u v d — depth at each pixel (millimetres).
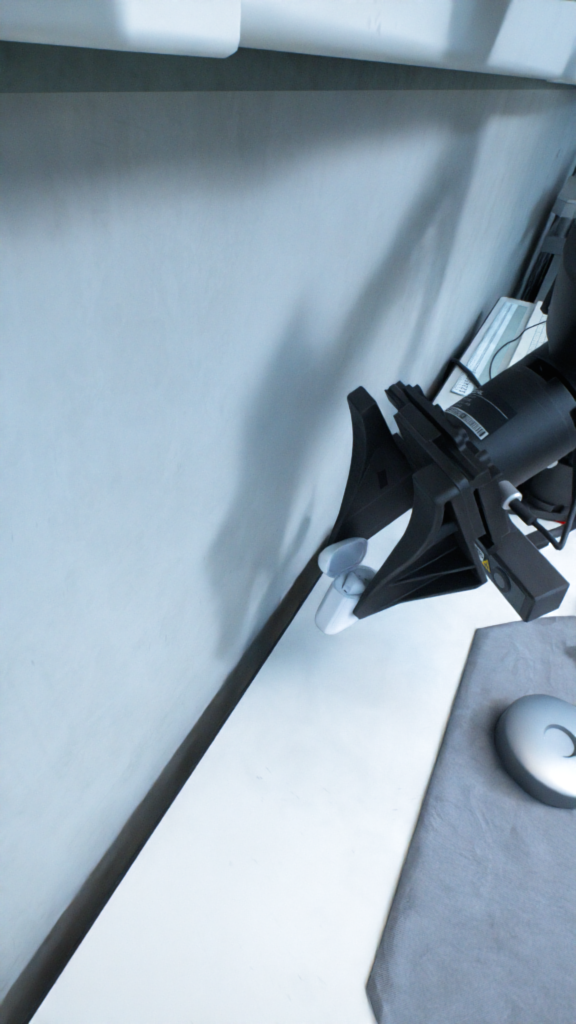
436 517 229
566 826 330
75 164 118
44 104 106
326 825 324
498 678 408
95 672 220
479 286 889
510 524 321
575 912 296
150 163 137
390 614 452
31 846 230
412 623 446
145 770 328
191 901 290
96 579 194
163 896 291
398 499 328
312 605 454
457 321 810
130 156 131
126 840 349
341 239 272
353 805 334
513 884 304
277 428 298
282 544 406
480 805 336
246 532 321
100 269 137
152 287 158
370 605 307
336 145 226
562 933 288
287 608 516
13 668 170
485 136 479
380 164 279
